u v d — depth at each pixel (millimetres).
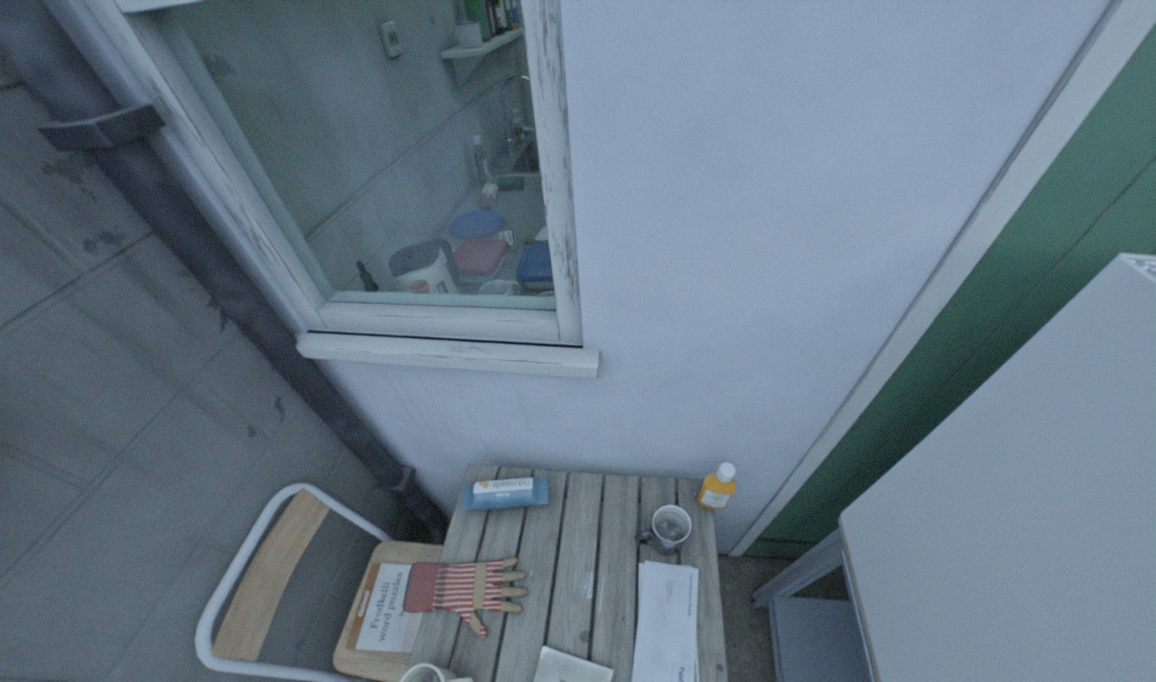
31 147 425
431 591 764
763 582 1389
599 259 568
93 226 494
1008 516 424
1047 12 305
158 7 386
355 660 892
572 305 657
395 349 724
